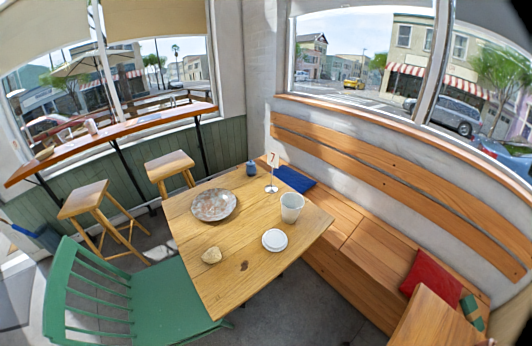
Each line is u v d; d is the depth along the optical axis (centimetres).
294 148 141.7
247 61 144.5
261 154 190.0
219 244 55.8
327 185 125.3
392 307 57.9
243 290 42.4
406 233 78.9
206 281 44.6
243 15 119.4
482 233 37.1
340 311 83.2
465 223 45.4
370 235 83.8
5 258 73.3
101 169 115.4
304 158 136.2
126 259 115.6
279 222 63.5
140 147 130.6
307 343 70.3
